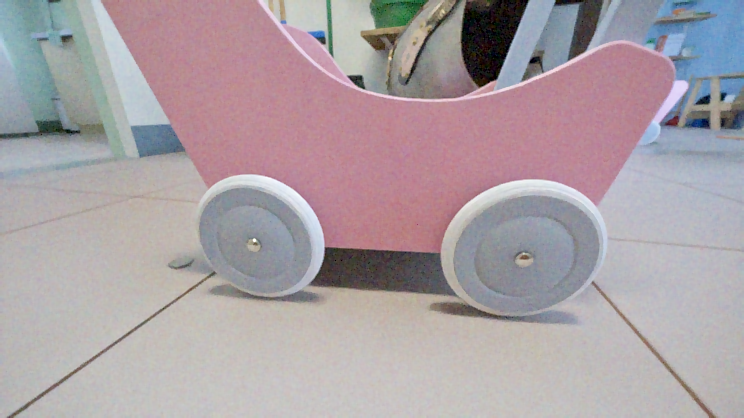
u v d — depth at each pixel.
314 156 0.225
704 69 2.781
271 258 0.237
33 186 0.691
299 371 0.186
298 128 0.218
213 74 0.212
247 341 0.211
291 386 0.175
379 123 0.208
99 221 0.455
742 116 2.456
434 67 0.535
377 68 1.235
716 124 2.282
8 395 0.172
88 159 1.116
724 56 2.662
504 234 0.201
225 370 0.187
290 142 0.223
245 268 0.245
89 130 2.762
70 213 0.494
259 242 0.231
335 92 0.205
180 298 0.262
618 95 0.182
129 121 1.101
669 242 0.359
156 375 0.184
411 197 0.226
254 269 0.244
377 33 0.969
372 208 0.234
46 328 0.226
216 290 0.272
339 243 0.251
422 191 0.223
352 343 0.208
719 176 0.706
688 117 2.588
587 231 0.192
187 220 0.454
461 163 0.211
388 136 0.211
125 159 1.100
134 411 0.162
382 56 1.213
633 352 0.197
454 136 0.205
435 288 0.271
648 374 0.181
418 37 0.546
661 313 0.234
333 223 0.245
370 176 0.224
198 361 0.194
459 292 0.226
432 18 0.522
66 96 2.608
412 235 0.238
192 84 0.217
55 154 1.275
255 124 0.222
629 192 0.578
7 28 2.698
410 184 0.222
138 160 1.075
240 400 0.167
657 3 0.172
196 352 0.201
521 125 0.196
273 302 0.254
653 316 0.231
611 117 0.187
